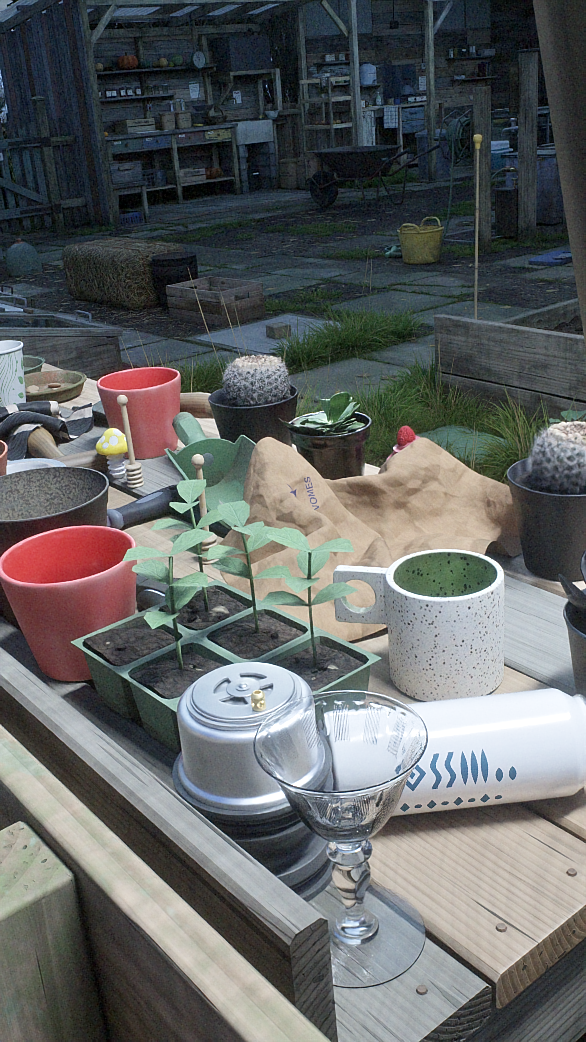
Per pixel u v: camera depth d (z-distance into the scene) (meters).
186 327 5.908
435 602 0.712
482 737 0.607
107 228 10.664
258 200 12.386
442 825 0.626
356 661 0.724
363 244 8.367
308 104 13.059
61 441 1.405
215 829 0.470
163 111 12.934
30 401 1.578
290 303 6.332
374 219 9.801
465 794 0.609
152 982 0.334
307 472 0.976
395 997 0.511
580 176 0.067
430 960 0.531
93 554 0.862
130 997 0.358
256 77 13.501
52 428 1.360
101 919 0.357
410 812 0.617
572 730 0.609
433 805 0.613
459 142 7.245
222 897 0.445
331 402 1.059
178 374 1.302
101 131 10.399
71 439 1.402
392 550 0.984
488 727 0.610
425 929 0.556
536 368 3.661
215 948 0.318
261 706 0.541
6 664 0.628
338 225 9.483
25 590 0.771
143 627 0.799
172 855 0.477
